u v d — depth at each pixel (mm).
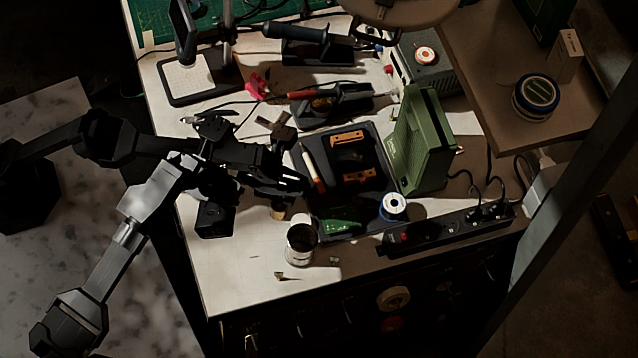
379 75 2145
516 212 1998
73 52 3139
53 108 2151
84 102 2165
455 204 1996
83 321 1907
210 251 1902
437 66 2013
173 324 1920
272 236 1929
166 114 2053
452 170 2037
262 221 1944
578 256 2902
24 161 1858
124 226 1457
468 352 2541
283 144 1842
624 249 2863
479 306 2336
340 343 2282
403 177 1985
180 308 1938
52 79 3080
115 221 2023
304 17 2202
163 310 1933
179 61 2017
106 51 3150
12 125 2121
